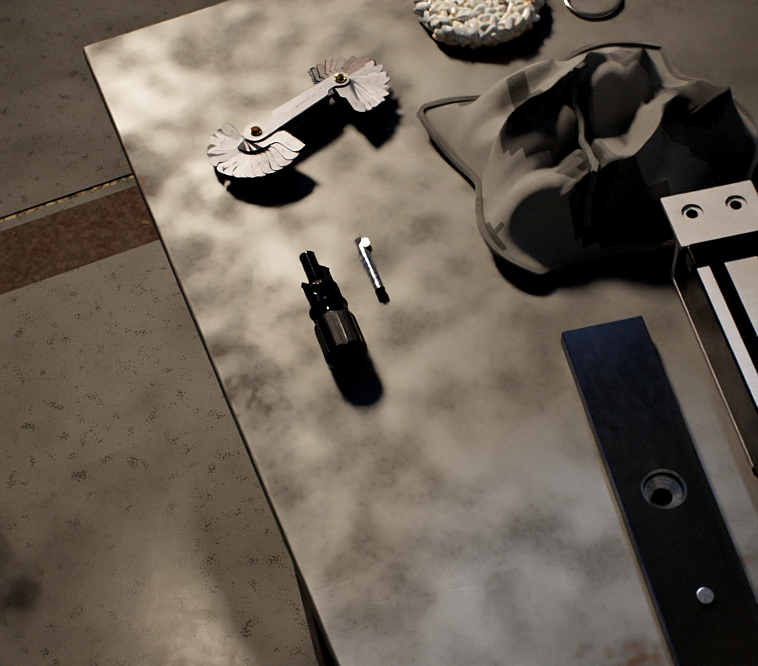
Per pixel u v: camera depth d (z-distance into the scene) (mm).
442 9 754
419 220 689
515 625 563
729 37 748
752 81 729
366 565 583
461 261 672
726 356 599
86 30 2014
